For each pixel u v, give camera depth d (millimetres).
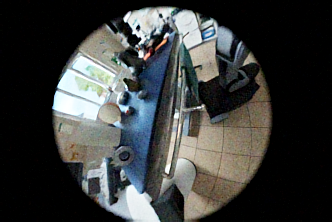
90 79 1043
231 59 198
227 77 299
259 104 306
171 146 870
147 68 346
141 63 336
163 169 146
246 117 388
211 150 544
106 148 1345
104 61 1171
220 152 479
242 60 147
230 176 329
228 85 356
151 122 158
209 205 297
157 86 192
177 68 227
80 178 363
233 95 413
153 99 183
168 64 217
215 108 465
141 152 151
